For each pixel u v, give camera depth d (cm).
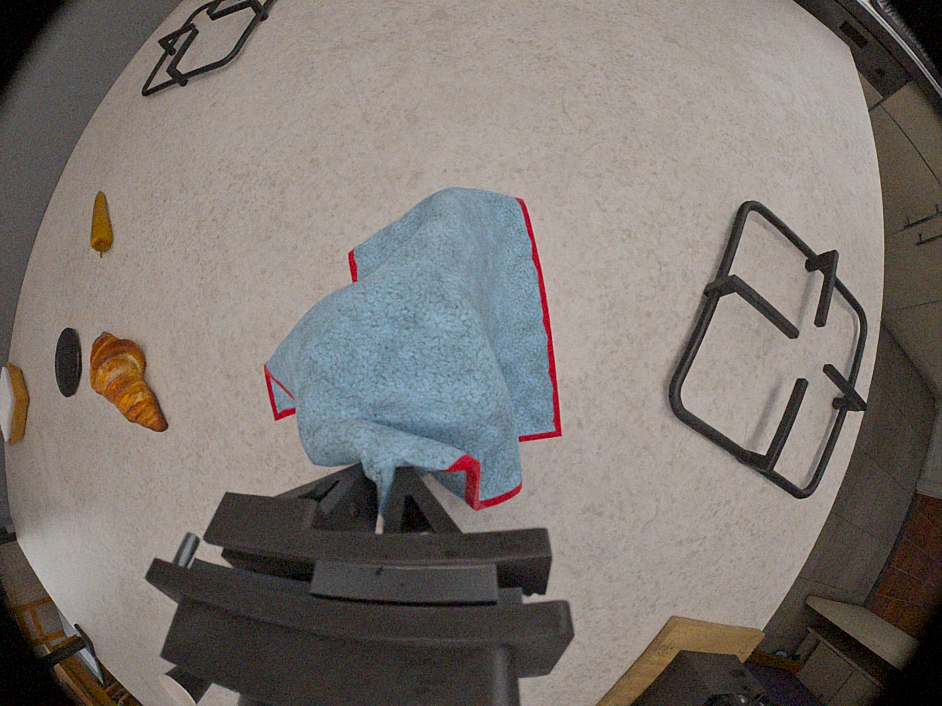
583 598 24.2
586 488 24.9
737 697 14.0
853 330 24.3
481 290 19.7
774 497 23.8
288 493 9.5
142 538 26.2
